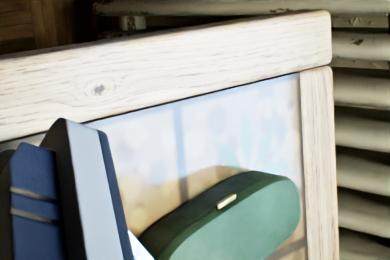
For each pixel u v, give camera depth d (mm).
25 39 1226
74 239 88
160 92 575
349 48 789
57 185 97
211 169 625
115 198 95
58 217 92
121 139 554
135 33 1066
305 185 719
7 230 87
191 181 610
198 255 561
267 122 668
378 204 853
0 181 96
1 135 485
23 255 84
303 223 722
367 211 833
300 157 707
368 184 808
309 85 702
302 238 723
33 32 1235
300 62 689
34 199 93
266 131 668
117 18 1301
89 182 95
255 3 874
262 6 867
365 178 812
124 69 548
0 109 481
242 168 651
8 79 483
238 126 642
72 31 1288
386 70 865
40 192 94
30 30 1231
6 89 483
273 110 672
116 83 544
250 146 655
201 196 610
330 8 798
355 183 821
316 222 734
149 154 575
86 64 524
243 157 651
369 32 822
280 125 681
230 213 582
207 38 603
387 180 794
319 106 717
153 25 1251
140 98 561
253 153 659
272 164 679
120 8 1065
